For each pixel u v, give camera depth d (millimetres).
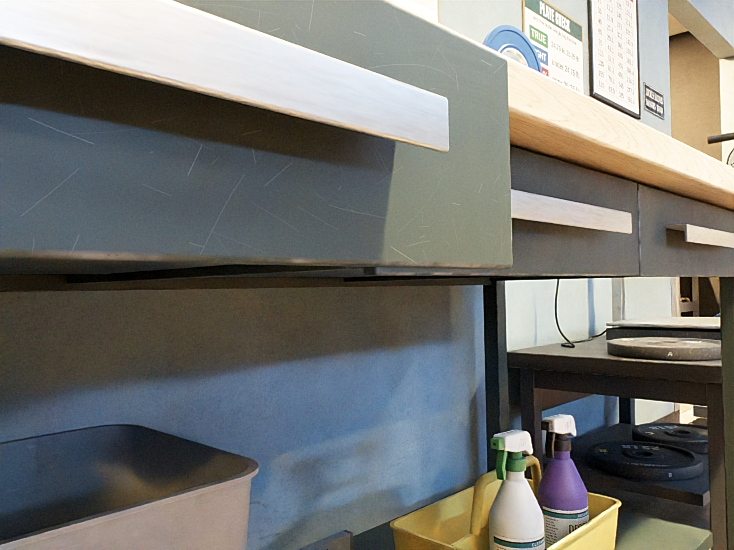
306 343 1287
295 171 255
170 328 1066
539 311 2008
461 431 1678
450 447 1640
